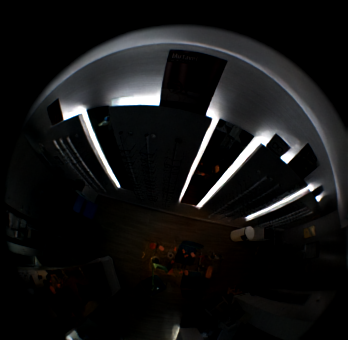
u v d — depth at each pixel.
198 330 1.418
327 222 0.932
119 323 1.230
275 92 0.212
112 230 2.304
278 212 1.481
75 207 1.587
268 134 0.542
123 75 0.255
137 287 1.406
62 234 1.759
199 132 0.655
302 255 1.587
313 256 1.138
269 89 0.219
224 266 2.511
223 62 0.157
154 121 0.606
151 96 0.468
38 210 1.123
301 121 0.260
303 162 0.507
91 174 1.152
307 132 0.291
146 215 2.646
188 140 0.739
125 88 0.369
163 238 2.522
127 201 2.581
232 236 2.755
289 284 1.544
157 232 2.547
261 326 0.700
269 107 0.343
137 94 0.439
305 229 1.782
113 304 1.506
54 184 1.824
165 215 2.749
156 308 1.755
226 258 2.609
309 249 1.393
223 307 1.793
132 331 1.190
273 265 2.368
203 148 0.880
